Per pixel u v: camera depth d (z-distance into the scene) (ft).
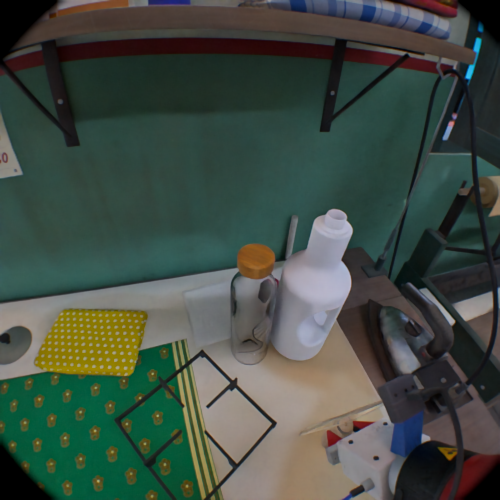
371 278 2.485
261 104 1.707
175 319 1.925
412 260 2.976
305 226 2.493
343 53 1.604
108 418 1.401
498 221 3.429
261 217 2.288
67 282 2.156
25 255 1.889
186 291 2.114
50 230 1.832
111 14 0.671
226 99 1.631
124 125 1.560
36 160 1.520
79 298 2.007
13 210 1.658
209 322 1.916
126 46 1.306
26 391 1.438
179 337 1.822
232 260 2.515
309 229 2.532
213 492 1.140
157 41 1.334
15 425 1.282
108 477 1.188
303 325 1.543
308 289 1.303
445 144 2.360
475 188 1.323
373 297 2.315
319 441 1.396
